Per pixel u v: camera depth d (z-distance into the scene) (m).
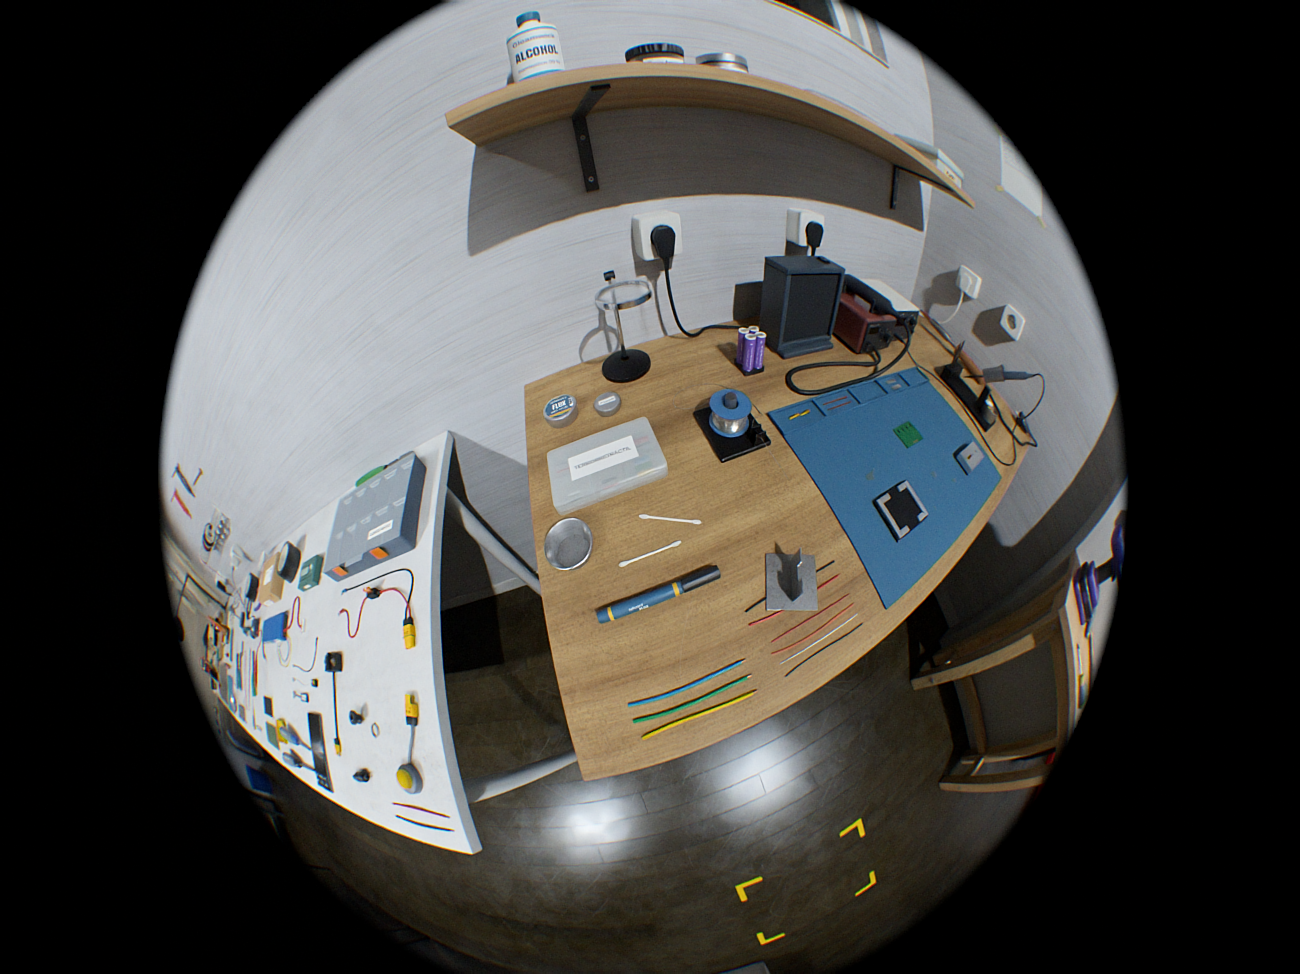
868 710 0.698
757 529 0.339
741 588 0.306
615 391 0.504
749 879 0.438
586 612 0.315
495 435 0.627
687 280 0.509
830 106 0.137
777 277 0.411
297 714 0.214
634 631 0.298
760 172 0.358
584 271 0.445
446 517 0.748
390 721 0.256
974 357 0.476
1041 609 0.218
